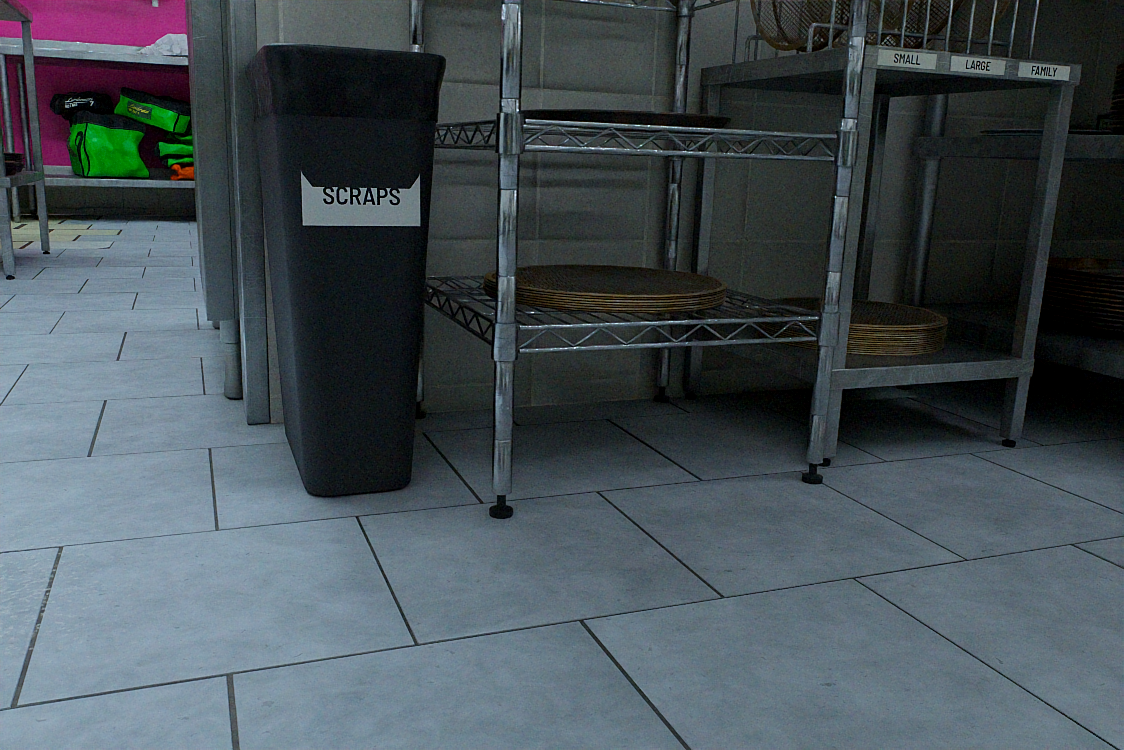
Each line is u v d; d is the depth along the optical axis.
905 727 0.759
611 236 1.677
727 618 0.931
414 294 1.183
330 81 1.072
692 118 1.237
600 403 1.733
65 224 5.043
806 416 1.692
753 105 1.720
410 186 1.140
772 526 1.171
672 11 1.601
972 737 0.749
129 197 5.806
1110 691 0.823
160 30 5.670
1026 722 0.772
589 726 0.746
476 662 0.834
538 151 1.571
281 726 0.732
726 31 1.668
